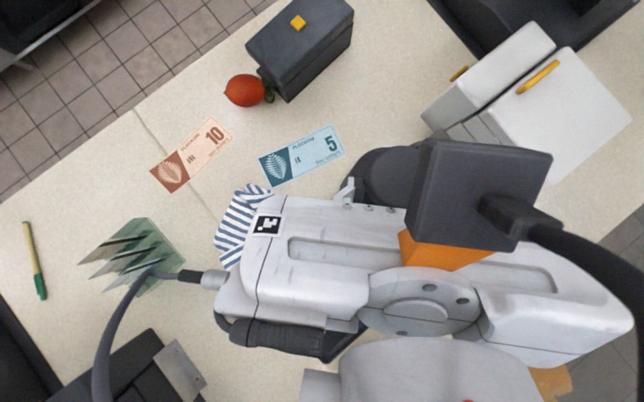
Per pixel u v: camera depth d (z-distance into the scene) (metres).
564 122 0.300
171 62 1.391
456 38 0.451
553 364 0.120
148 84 1.382
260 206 0.154
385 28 0.452
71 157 0.435
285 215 0.147
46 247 0.424
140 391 0.336
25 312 0.416
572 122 0.300
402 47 0.450
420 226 0.080
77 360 0.411
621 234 1.331
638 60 0.449
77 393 0.287
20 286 0.419
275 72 0.358
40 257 0.423
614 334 0.097
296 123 0.440
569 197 0.432
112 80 1.383
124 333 0.414
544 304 0.099
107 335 0.083
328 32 0.363
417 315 0.116
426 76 0.446
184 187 0.431
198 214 0.428
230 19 1.409
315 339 0.103
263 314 0.112
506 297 0.103
